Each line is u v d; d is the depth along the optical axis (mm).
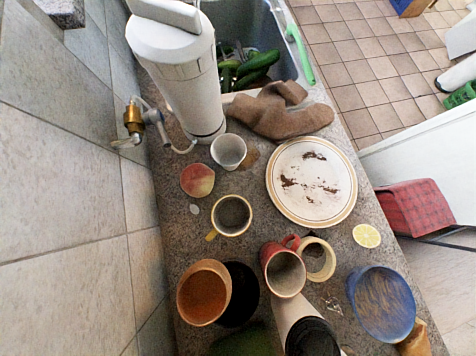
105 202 220
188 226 359
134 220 272
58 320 137
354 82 1713
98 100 259
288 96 438
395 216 749
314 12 1944
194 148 408
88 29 281
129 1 169
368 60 1820
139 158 341
